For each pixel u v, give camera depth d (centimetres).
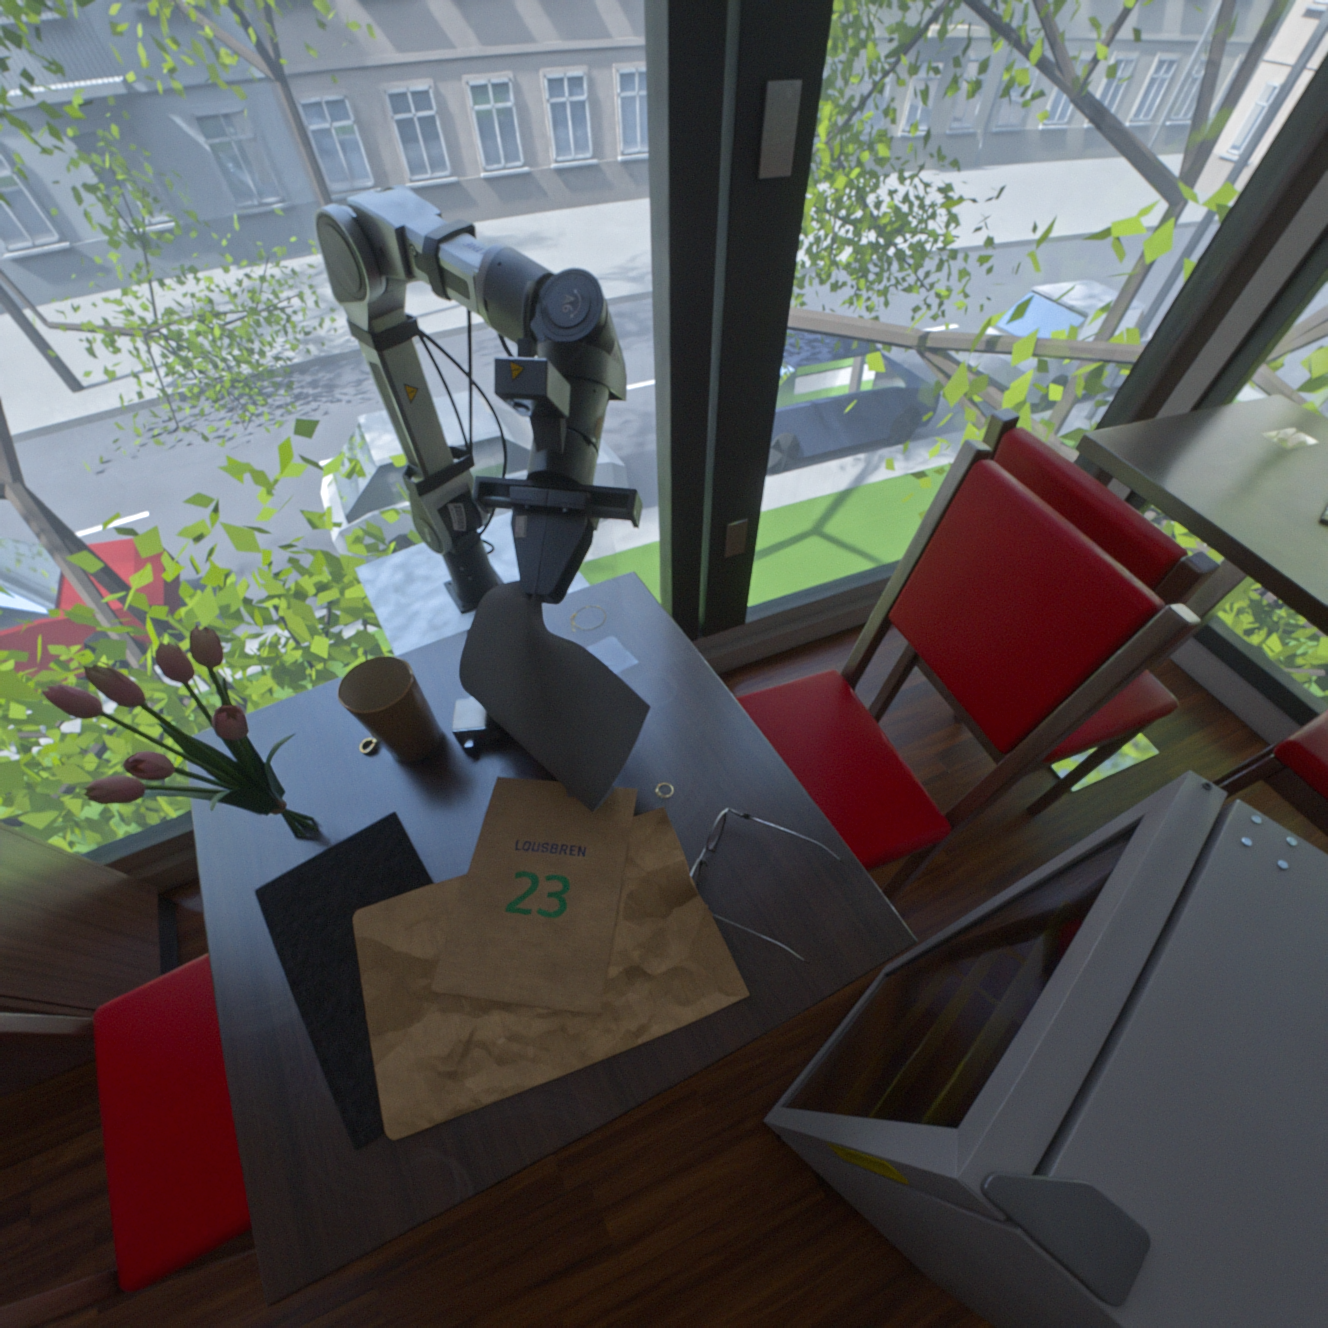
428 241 38.7
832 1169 81.1
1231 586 106.8
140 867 126.9
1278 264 115.1
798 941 51.9
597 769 50.2
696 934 50.6
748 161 70.2
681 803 58.8
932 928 129.6
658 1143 108.6
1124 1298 29.1
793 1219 102.4
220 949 51.1
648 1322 94.7
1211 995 38.1
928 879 135.4
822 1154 76.6
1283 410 106.2
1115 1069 35.8
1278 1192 32.2
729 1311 95.5
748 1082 114.0
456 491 66.4
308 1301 95.1
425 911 52.5
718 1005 49.0
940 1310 95.3
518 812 58.1
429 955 50.5
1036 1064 36.0
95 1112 109.0
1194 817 45.1
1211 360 132.8
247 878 54.6
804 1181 105.4
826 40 63.0
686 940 50.8
